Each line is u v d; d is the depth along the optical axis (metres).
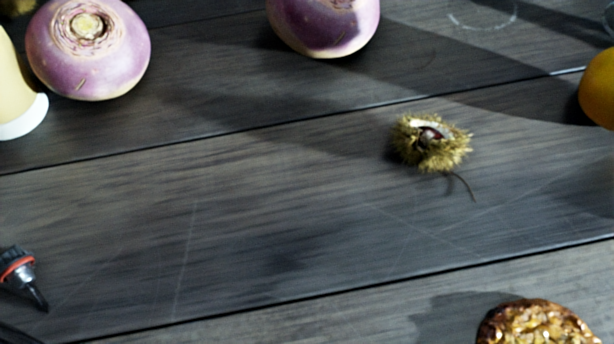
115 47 0.509
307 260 0.437
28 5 0.655
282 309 0.414
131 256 0.452
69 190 0.499
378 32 0.593
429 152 0.449
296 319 0.408
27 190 0.503
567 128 0.494
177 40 0.613
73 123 0.549
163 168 0.505
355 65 0.565
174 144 0.522
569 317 0.382
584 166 0.468
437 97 0.529
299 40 0.516
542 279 0.411
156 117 0.544
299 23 0.505
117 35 0.511
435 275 0.420
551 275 0.412
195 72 0.579
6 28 0.654
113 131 0.538
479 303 0.404
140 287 0.434
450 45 0.572
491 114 0.511
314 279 0.426
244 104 0.545
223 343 0.402
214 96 0.555
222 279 0.433
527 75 0.537
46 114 0.560
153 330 0.413
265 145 0.511
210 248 0.450
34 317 0.426
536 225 0.438
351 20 0.511
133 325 0.416
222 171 0.497
